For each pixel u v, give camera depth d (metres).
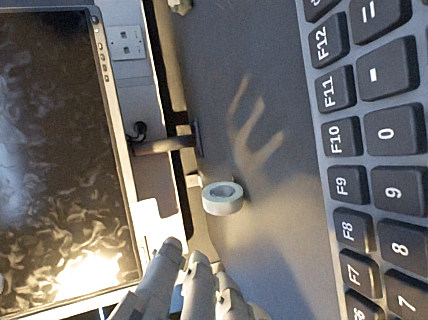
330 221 0.104
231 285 0.115
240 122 0.252
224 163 0.352
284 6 0.141
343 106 0.082
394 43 0.063
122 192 0.423
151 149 0.523
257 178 0.233
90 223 0.414
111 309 5.400
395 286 0.075
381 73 0.067
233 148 0.294
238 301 0.102
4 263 0.387
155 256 0.094
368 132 0.075
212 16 0.280
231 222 0.378
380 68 0.067
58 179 0.399
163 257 0.093
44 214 0.397
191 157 0.682
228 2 0.224
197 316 0.074
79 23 0.394
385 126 0.069
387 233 0.075
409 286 0.071
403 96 0.066
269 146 0.194
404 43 0.061
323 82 0.088
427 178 0.063
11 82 0.376
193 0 0.356
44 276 0.402
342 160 0.091
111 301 0.642
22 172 0.386
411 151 0.063
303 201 0.159
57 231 0.403
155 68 0.646
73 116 0.399
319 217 0.145
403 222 0.072
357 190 0.083
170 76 0.656
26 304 0.397
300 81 0.139
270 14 0.157
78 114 0.401
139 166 0.585
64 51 0.391
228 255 0.452
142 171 0.587
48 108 0.390
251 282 0.325
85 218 0.412
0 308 0.389
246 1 0.187
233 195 0.271
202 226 0.700
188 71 0.517
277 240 0.213
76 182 0.406
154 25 0.639
